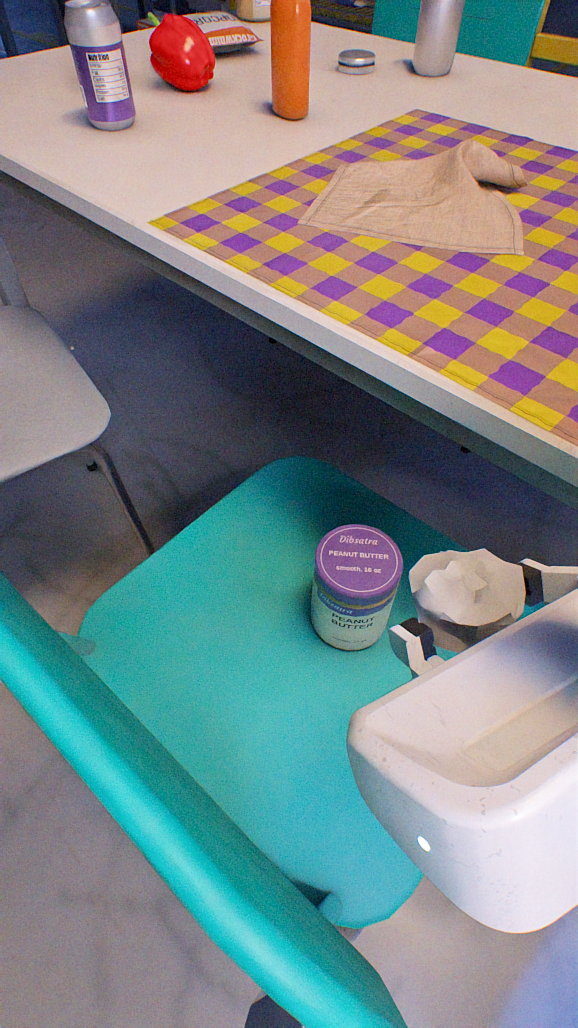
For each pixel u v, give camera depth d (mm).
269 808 498
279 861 473
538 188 638
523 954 788
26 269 1983
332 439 1439
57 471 1368
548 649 217
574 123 770
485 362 435
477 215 583
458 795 162
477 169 621
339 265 531
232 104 828
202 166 683
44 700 173
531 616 238
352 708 554
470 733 189
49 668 191
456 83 887
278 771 517
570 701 194
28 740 968
